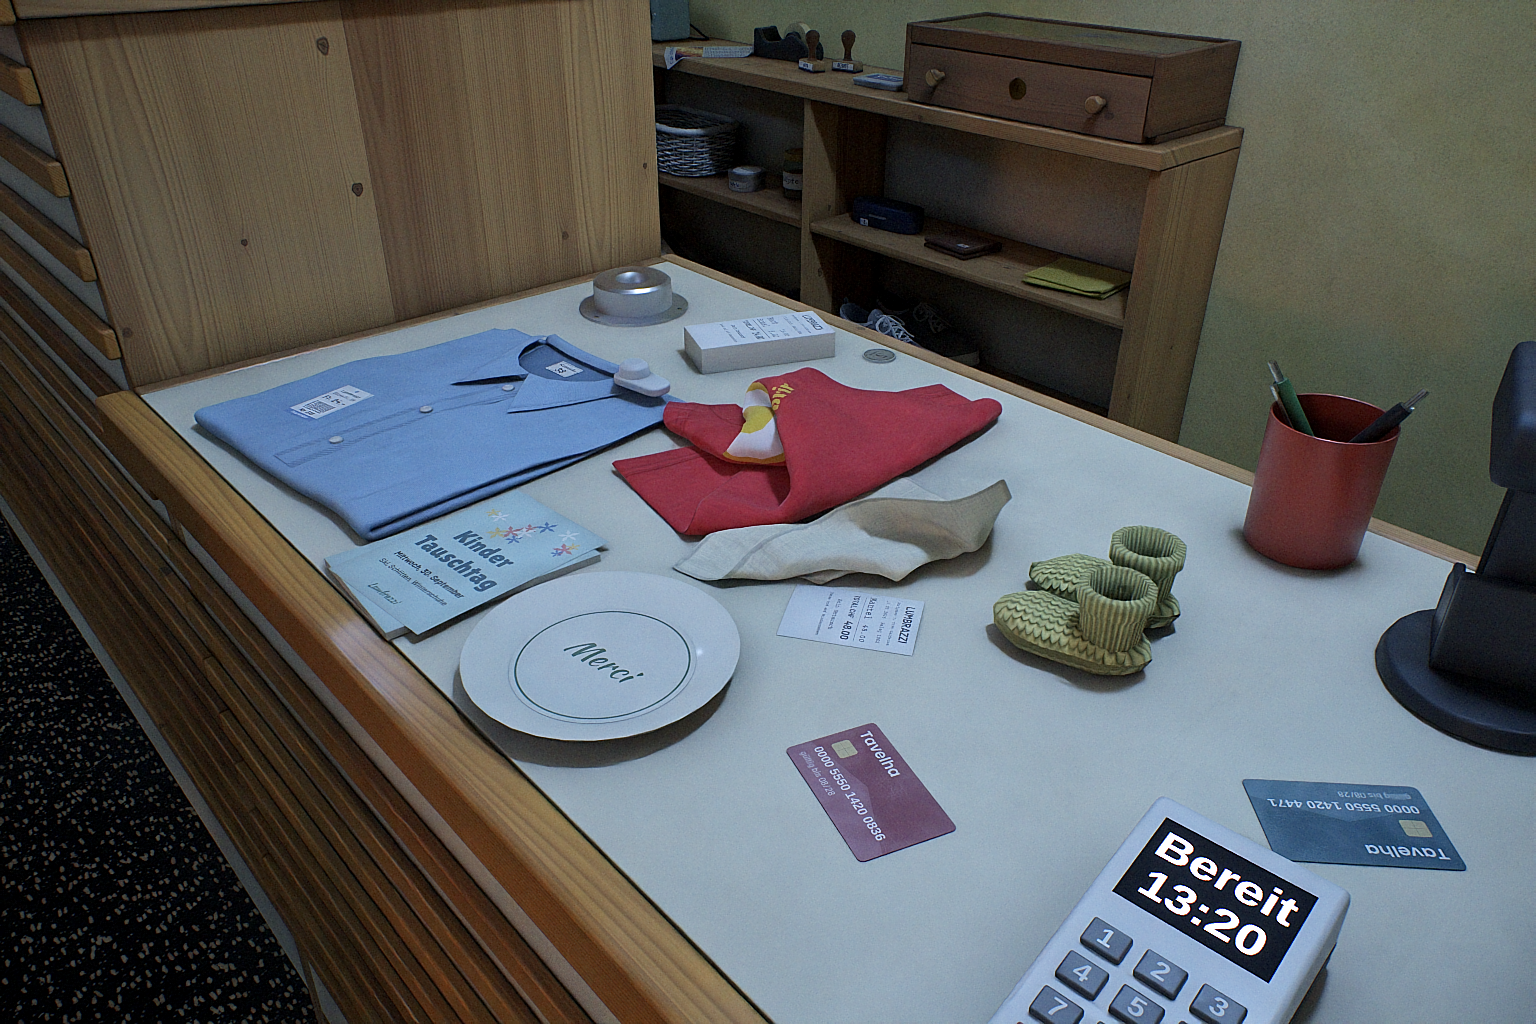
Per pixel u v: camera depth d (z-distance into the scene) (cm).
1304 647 68.8
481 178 115.3
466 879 72.9
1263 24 176.8
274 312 106.6
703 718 63.0
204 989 153.1
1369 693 65.2
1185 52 169.6
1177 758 60.4
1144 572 67.3
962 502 73.0
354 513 79.2
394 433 89.8
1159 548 70.1
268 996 152.1
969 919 51.4
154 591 125.4
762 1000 47.8
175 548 107.0
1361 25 166.9
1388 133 168.8
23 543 231.8
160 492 90.7
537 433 91.4
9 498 212.7
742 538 77.4
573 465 88.7
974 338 239.3
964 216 230.6
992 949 50.0
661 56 249.0
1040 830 56.0
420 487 82.3
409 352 105.7
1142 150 172.2
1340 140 174.0
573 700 63.5
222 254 101.7
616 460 87.7
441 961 84.1
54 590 217.3
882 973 48.9
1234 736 62.0
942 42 194.2
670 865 54.0
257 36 97.1
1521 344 64.0
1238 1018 42.6
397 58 105.4
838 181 234.5
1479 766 60.1
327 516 81.9
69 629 222.3
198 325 102.6
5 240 119.3
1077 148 180.2
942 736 61.8
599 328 113.9
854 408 90.8
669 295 117.3
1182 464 89.0
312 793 98.8
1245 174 186.3
